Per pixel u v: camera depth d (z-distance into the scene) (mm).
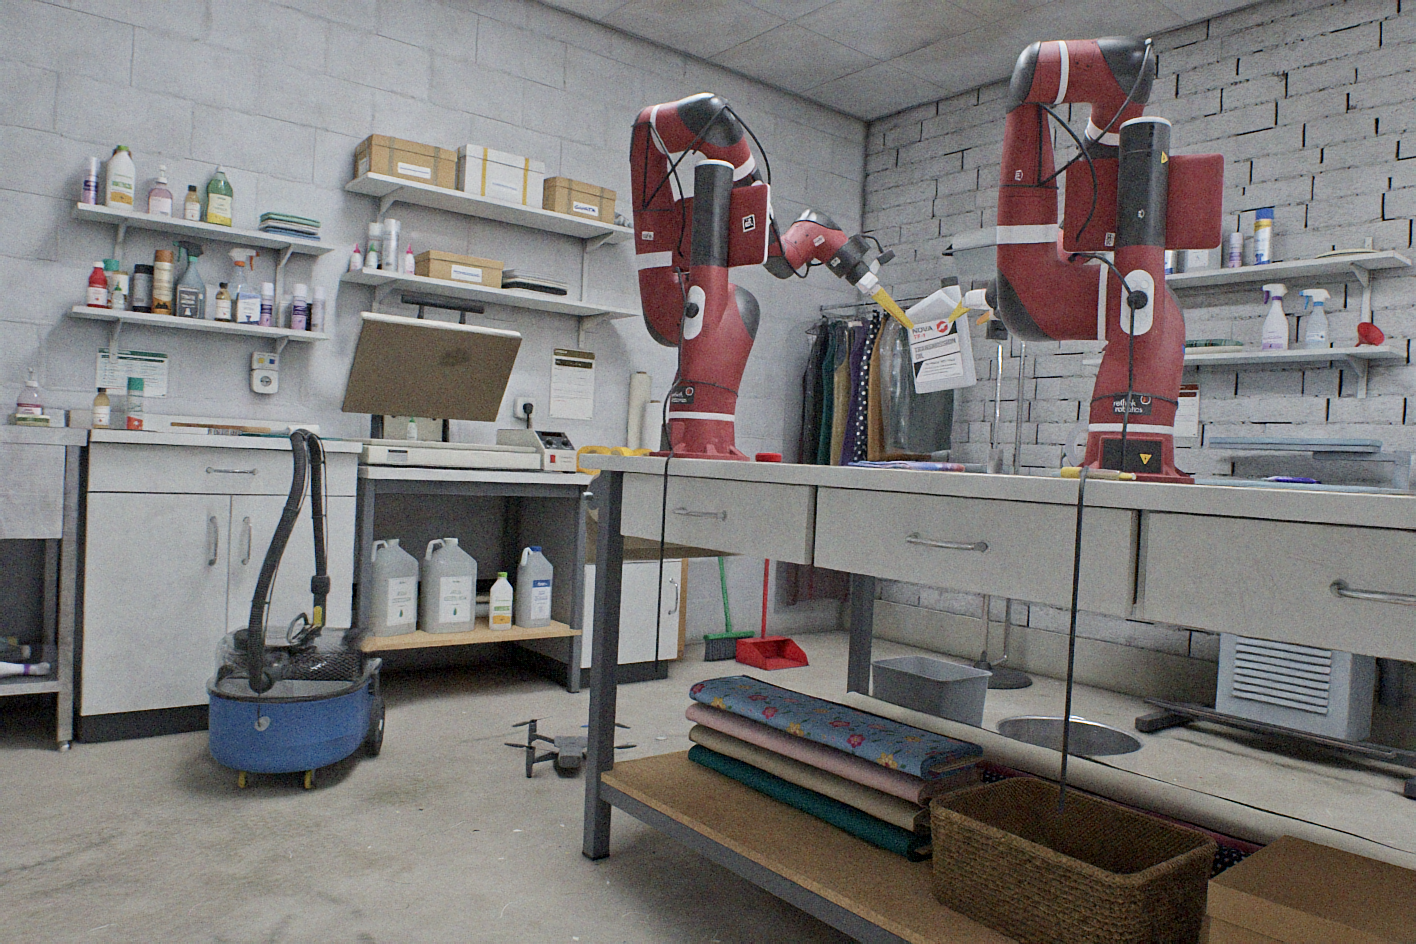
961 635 4826
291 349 3596
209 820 2276
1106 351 1681
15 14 3014
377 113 3751
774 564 5141
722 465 1806
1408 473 3261
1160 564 1218
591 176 4354
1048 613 4470
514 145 4116
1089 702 3966
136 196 3257
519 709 3436
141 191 3266
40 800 2322
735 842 1824
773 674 4222
